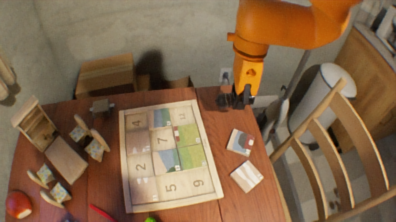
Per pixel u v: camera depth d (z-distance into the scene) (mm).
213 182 459
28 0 551
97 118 557
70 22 765
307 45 261
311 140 1332
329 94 529
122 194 437
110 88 807
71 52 906
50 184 421
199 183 463
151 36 950
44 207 380
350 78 986
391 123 1012
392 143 1428
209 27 958
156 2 800
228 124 572
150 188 437
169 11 851
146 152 494
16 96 565
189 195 445
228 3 852
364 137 420
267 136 1102
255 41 270
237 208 434
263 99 1508
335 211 1072
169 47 1026
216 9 875
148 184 443
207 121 574
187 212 425
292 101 1615
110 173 465
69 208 394
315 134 610
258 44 350
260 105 1564
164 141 524
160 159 482
